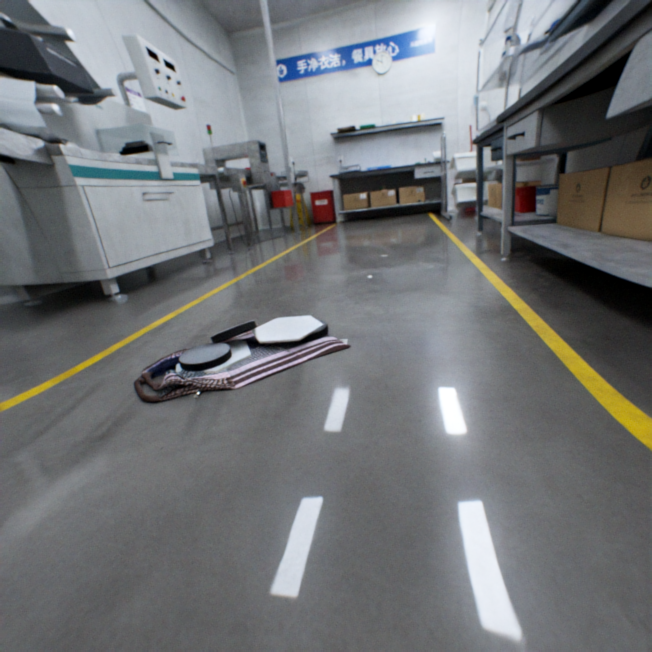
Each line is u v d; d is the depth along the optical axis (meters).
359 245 3.255
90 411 0.922
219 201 3.541
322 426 0.753
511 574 0.433
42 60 1.970
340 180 6.251
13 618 0.496
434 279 1.797
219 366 1.047
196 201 3.041
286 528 0.527
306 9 5.378
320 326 1.195
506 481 0.561
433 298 1.502
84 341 1.486
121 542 0.539
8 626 0.491
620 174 1.339
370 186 6.271
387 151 5.956
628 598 0.425
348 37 5.569
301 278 2.183
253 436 0.748
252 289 2.046
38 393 1.062
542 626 0.396
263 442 0.725
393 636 0.389
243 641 0.404
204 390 0.953
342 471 0.625
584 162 2.574
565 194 1.734
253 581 0.457
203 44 5.034
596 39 1.008
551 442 0.629
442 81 5.551
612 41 1.009
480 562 0.447
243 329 1.145
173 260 3.731
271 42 4.424
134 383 1.020
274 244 4.100
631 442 0.615
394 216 6.058
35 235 2.083
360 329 1.257
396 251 2.718
